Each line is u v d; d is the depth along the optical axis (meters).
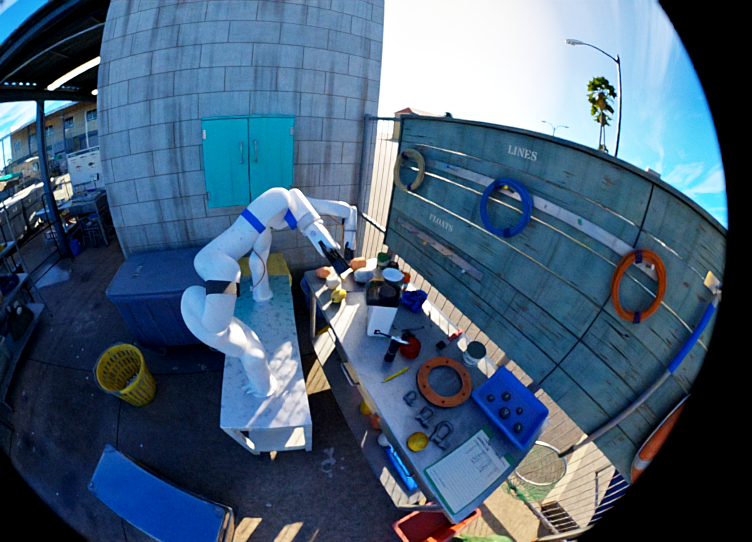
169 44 1.045
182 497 0.374
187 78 1.238
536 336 0.603
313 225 0.670
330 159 1.964
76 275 1.949
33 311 0.920
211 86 1.342
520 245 0.706
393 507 0.544
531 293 0.651
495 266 0.826
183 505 0.332
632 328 0.205
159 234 1.628
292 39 1.389
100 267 2.267
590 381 0.308
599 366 0.294
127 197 1.388
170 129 1.351
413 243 1.360
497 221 0.807
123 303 1.093
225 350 0.560
